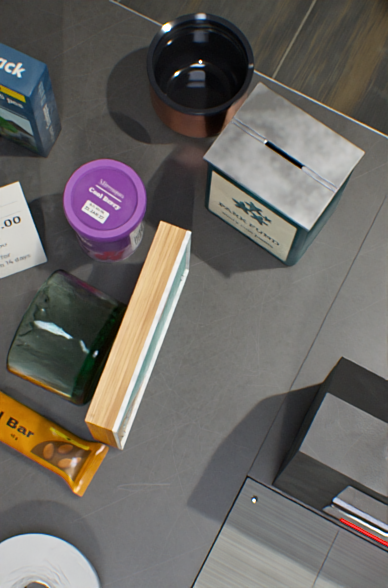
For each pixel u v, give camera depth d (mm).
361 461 724
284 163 807
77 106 933
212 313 892
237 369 881
